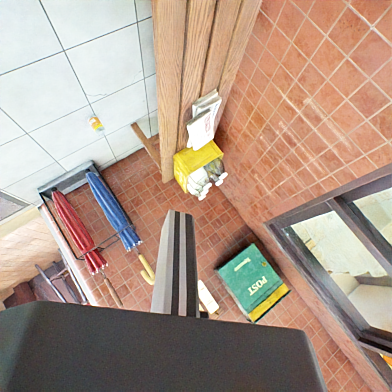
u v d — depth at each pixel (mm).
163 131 923
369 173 723
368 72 569
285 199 1150
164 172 1320
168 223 126
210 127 1010
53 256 2690
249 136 1117
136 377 64
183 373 68
